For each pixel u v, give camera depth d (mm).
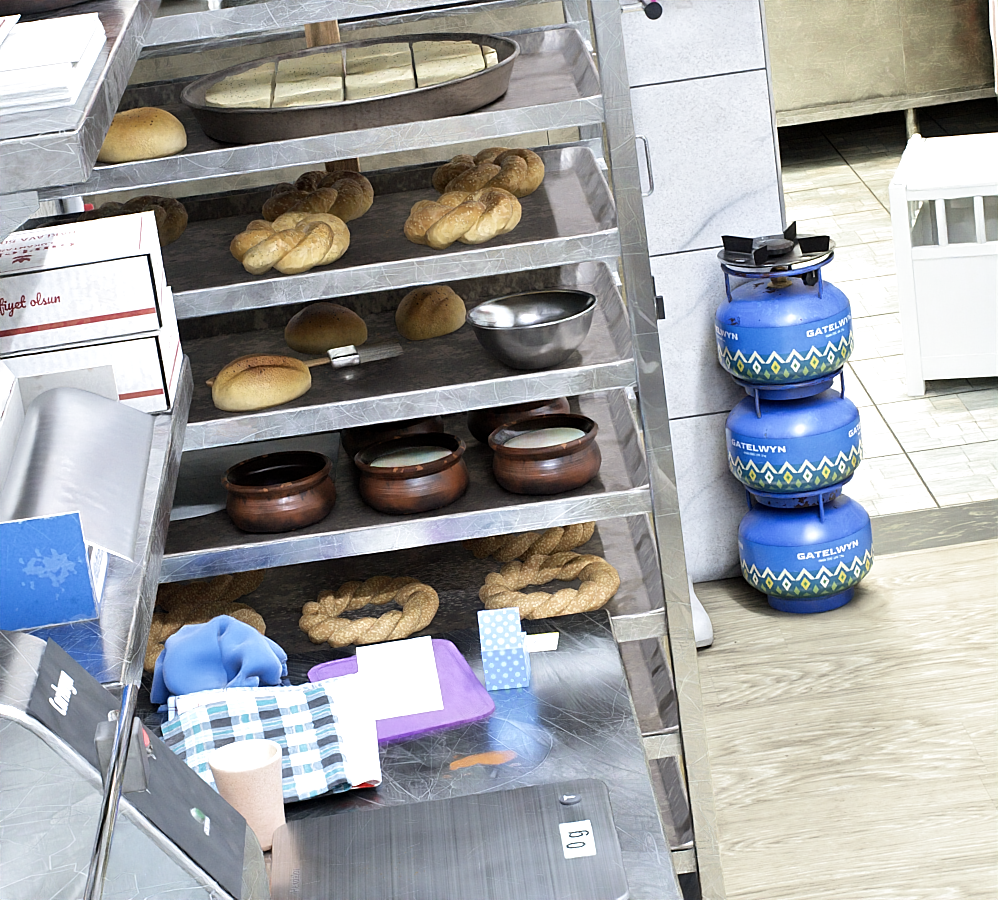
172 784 1485
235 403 2732
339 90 2693
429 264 2615
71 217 3018
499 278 3045
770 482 4768
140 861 1427
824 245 4702
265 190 3021
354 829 2220
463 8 3770
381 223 2869
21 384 1944
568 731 2405
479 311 2788
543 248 2617
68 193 2576
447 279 2620
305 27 3009
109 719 1479
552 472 2761
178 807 1468
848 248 7174
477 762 2366
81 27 1688
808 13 7898
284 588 3000
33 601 1656
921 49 7923
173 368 2109
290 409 2666
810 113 7953
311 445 3038
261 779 2234
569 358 2770
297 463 2845
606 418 2994
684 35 4777
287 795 2328
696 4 4762
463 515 2706
